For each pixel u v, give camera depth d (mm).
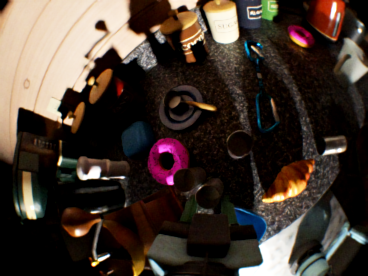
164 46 346
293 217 141
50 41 135
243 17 242
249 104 239
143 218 165
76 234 55
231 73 272
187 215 129
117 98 280
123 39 276
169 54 379
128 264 93
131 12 214
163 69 371
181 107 303
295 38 178
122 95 289
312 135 160
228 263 51
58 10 85
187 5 253
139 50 318
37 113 245
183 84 323
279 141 197
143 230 160
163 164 294
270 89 223
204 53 299
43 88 213
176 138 295
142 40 310
